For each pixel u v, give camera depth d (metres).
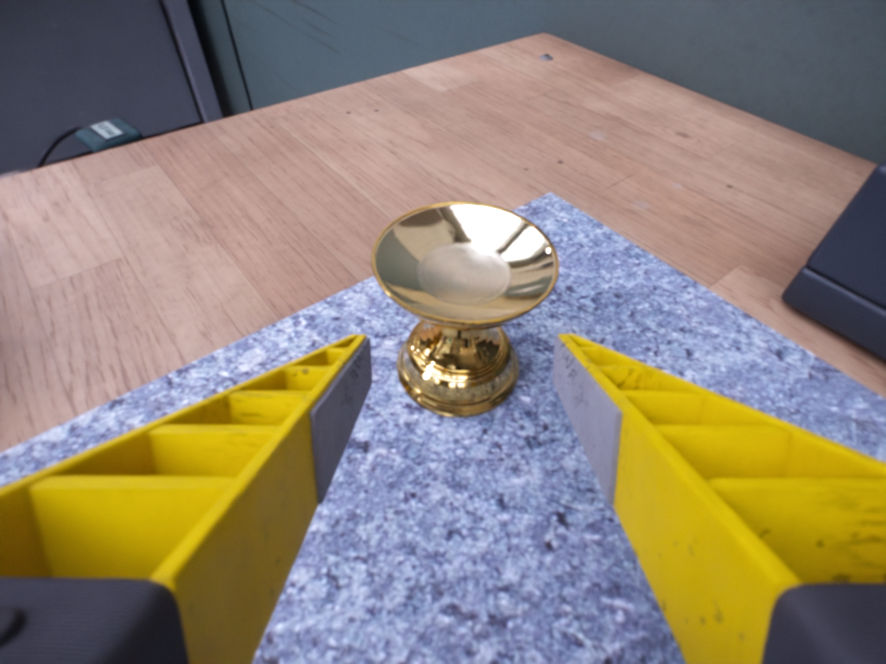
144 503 0.059
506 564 0.154
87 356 0.207
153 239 0.259
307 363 0.112
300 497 0.078
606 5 0.434
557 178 0.311
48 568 0.062
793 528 0.058
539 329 0.220
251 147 0.326
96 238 0.259
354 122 0.353
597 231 0.270
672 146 0.344
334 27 0.802
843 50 0.324
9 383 0.197
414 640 0.139
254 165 0.311
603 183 0.309
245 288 0.237
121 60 1.239
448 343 0.180
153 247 0.255
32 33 1.110
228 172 0.305
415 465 0.175
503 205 0.290
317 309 0.225
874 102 0.324
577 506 0.167
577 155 0.331
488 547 0.157
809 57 0.340
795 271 0.257
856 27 0.314
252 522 0.059
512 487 0.171
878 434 0.189
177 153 0.318
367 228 0.271
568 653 0.138
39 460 0.172
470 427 0.186
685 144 0.346
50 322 0.219
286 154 0.321
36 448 0.175
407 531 0.160
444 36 0.612
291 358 0.205
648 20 0.412
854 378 0.211
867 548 0.059
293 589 0.147
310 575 0.150
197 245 0.257
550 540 0.159
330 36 0.824
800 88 0.352
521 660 0.137
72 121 1.251
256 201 0.285
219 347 0.212
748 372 0.208
